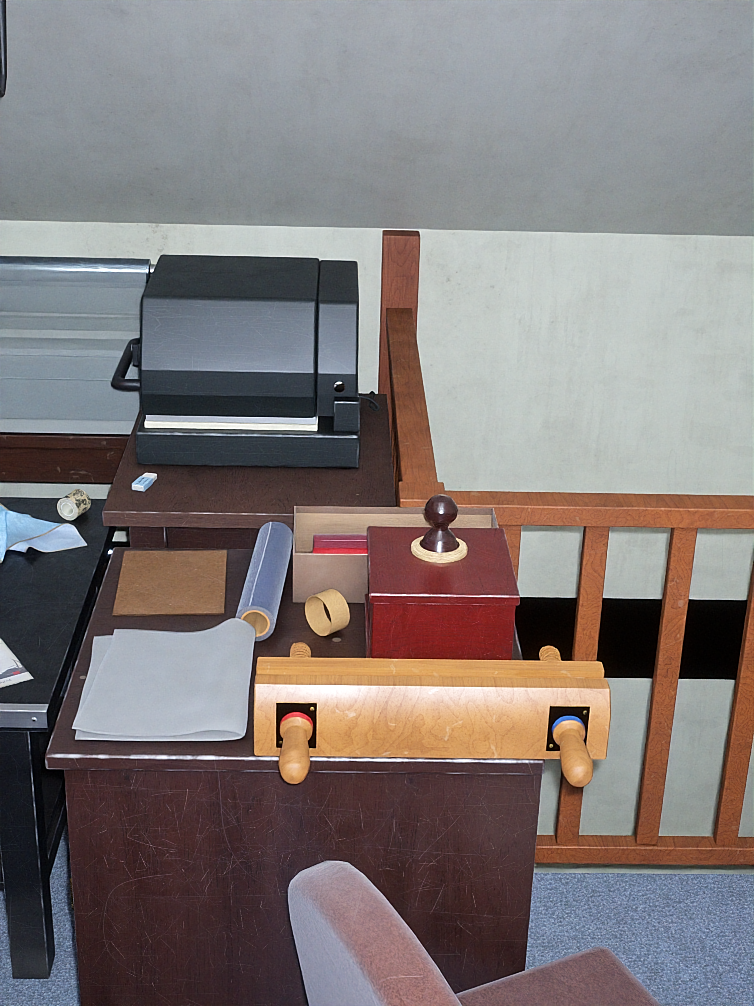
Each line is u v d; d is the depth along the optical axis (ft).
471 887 6.595
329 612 7.081
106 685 6.639
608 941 8.903
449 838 6.484
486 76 9.012
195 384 8.855
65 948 8.722
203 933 6.672
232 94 9.299
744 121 9.607
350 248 11.703
